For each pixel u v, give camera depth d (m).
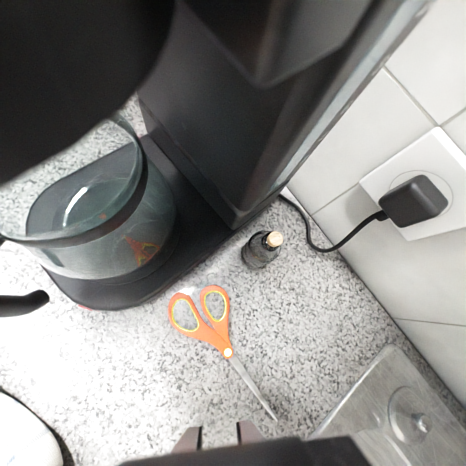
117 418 0.247
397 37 0.101
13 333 0.248
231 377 0.279
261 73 0.055
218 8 0.052
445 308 0.259
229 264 0.315
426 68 0.159
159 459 0.061
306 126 0.116
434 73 0.157
